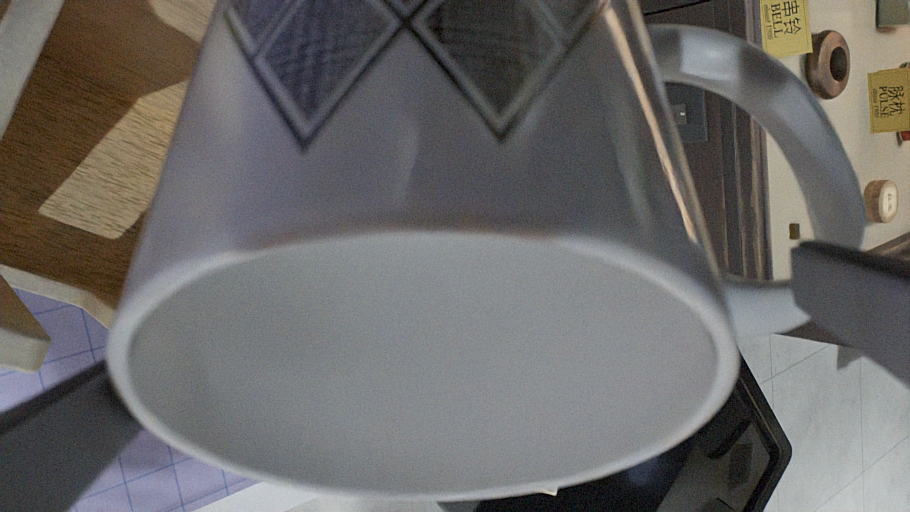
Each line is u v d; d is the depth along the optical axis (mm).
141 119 436
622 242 71
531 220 68
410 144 72
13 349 183
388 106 75
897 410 3010
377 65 79
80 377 94
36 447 79
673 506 1551
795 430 2534
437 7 85
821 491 2680
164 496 474
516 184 70
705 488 1626
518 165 72
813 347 2563
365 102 76
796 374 2509
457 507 1429
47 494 80
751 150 824
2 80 177
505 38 83
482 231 67
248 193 72
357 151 72
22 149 401
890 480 3023
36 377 425
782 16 834
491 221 67
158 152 443
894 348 81
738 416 1709
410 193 68
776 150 890
